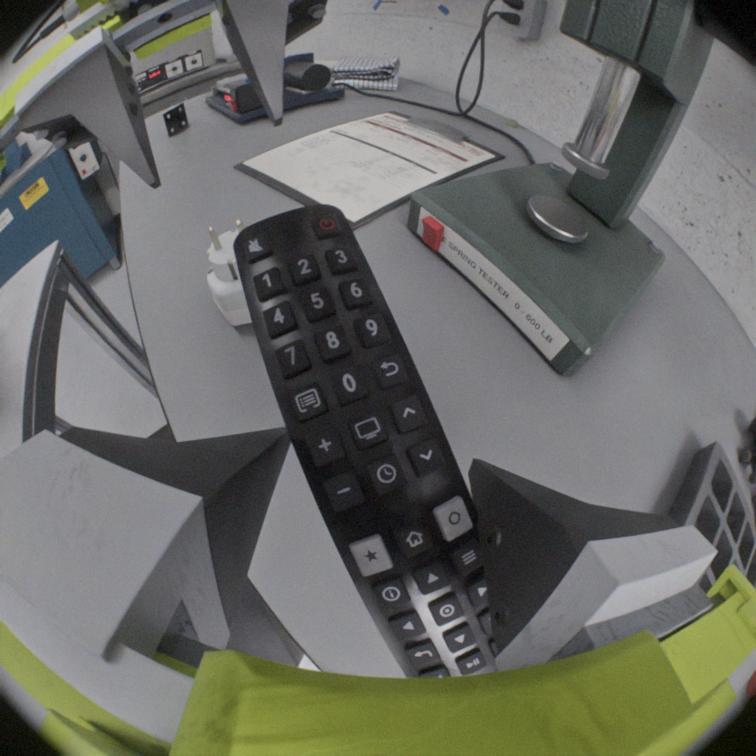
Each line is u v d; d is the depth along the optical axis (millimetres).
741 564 122
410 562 81
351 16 555
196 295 249
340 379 89
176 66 819
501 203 259
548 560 50
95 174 926
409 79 633
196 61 854
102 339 392
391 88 538
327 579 165
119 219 1607
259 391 215
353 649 145
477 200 257
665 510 184
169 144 416
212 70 886
